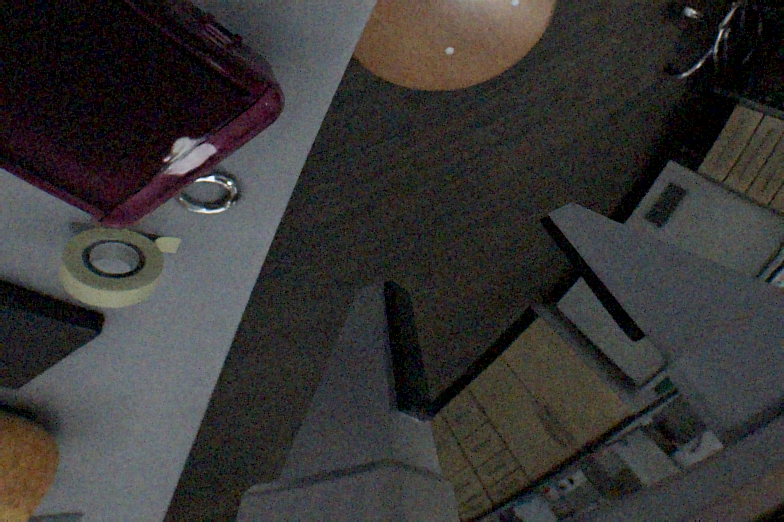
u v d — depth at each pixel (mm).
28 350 154
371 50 533
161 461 243
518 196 1497
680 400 1300
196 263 213
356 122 1133
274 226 229
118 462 220
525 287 1769
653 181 1791
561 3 1319
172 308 212
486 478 1295
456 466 1466
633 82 1588
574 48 1393
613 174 1731
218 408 1224
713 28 1528
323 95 222
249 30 198
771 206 1204
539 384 1492
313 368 1369
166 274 206
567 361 1473
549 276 1824
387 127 1177
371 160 1184
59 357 164
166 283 207
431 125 1236
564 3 1324
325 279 1241
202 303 221
